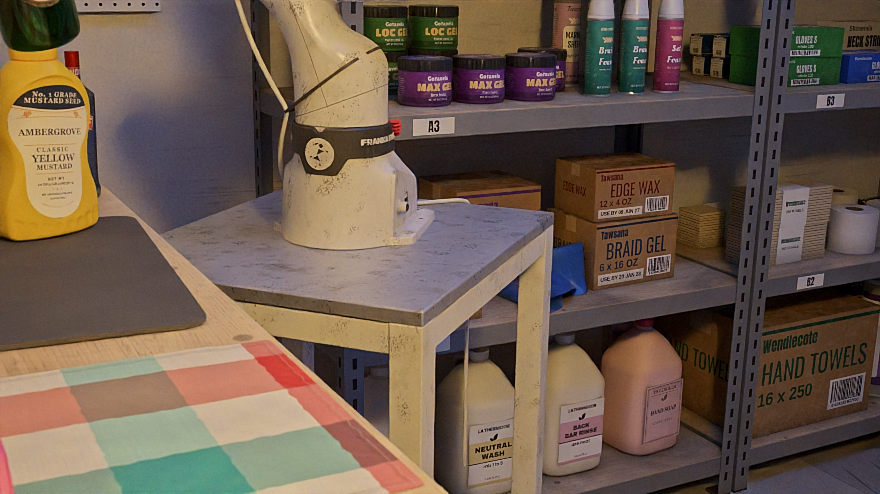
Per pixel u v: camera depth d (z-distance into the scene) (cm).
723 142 277.8
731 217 244.3
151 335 74.9
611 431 242.0
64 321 76.0
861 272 247.1
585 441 228.7
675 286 226.6
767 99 220.3
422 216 138.7
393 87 207.5
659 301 219.8
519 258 133.7
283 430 60.2
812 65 234.9
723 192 282.0
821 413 258.1
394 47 205.6
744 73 235.6
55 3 77.2
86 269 88.5
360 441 59.0
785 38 218.6
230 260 120.6
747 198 224.2
